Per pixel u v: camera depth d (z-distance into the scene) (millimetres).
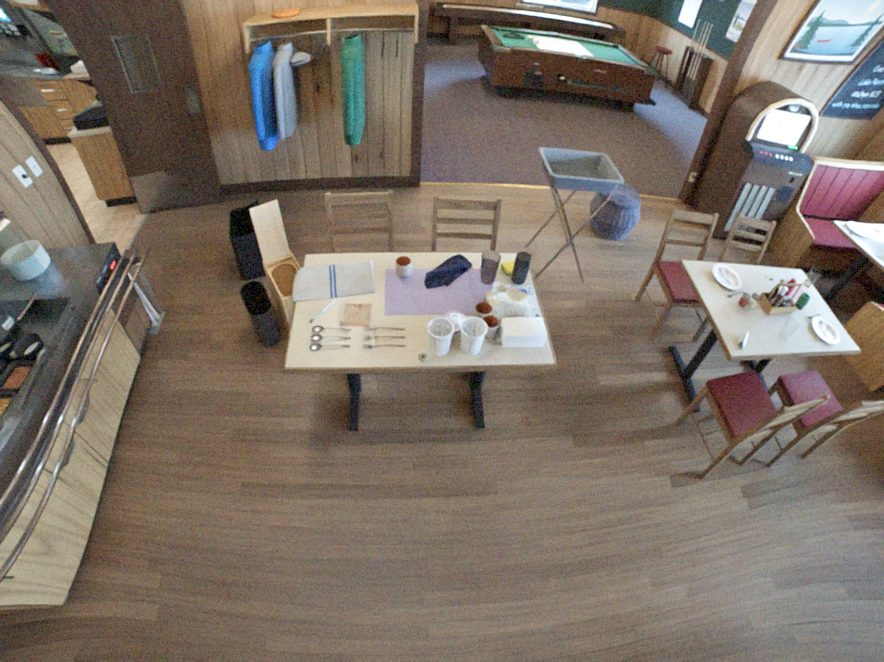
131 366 2551
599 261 3714
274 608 1942
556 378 2941
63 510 1743
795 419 2082
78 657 1677
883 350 2868
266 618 1901
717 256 3924
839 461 2543
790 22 2945
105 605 1813
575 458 2581
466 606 2027
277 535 2197
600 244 3863
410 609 2005
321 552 2163
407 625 1951
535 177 4499
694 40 6329
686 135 5796
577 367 3004
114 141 3453
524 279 2338
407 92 3518
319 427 2631
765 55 3136
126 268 2262
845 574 2073
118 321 2399
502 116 5444
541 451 2605
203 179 3773
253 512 2264
